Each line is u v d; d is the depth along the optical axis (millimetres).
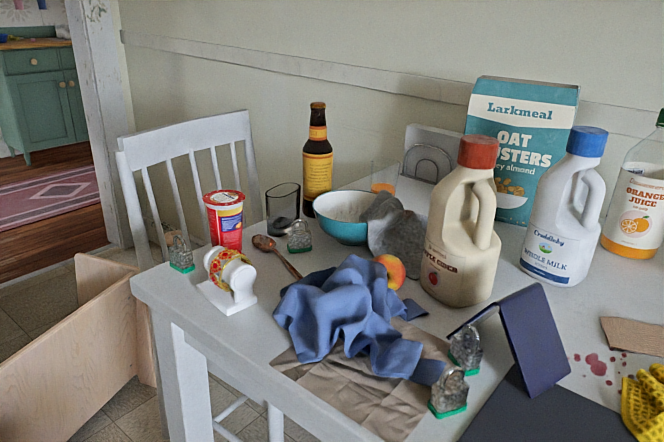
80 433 1419
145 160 1105
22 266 2213
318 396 580
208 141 1247
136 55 2061
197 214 2148
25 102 3199
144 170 1117
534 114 925
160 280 791
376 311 694
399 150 1374
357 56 1365
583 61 1017
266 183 1785
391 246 883
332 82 1449
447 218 727
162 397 1325
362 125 1429
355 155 1480
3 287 2059
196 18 1745
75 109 3447
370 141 1428
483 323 719
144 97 2124
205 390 904
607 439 536
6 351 1715
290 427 1464
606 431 546
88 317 1262
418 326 707
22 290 2046
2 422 1094
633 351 669
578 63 1024
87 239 2458
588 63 1012
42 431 1233
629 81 977
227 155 1880
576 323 726
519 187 988
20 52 3103
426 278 770
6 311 1916
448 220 730
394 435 533
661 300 789
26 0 3331
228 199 818
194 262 845
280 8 1486
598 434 541
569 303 772
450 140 1157
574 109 893
